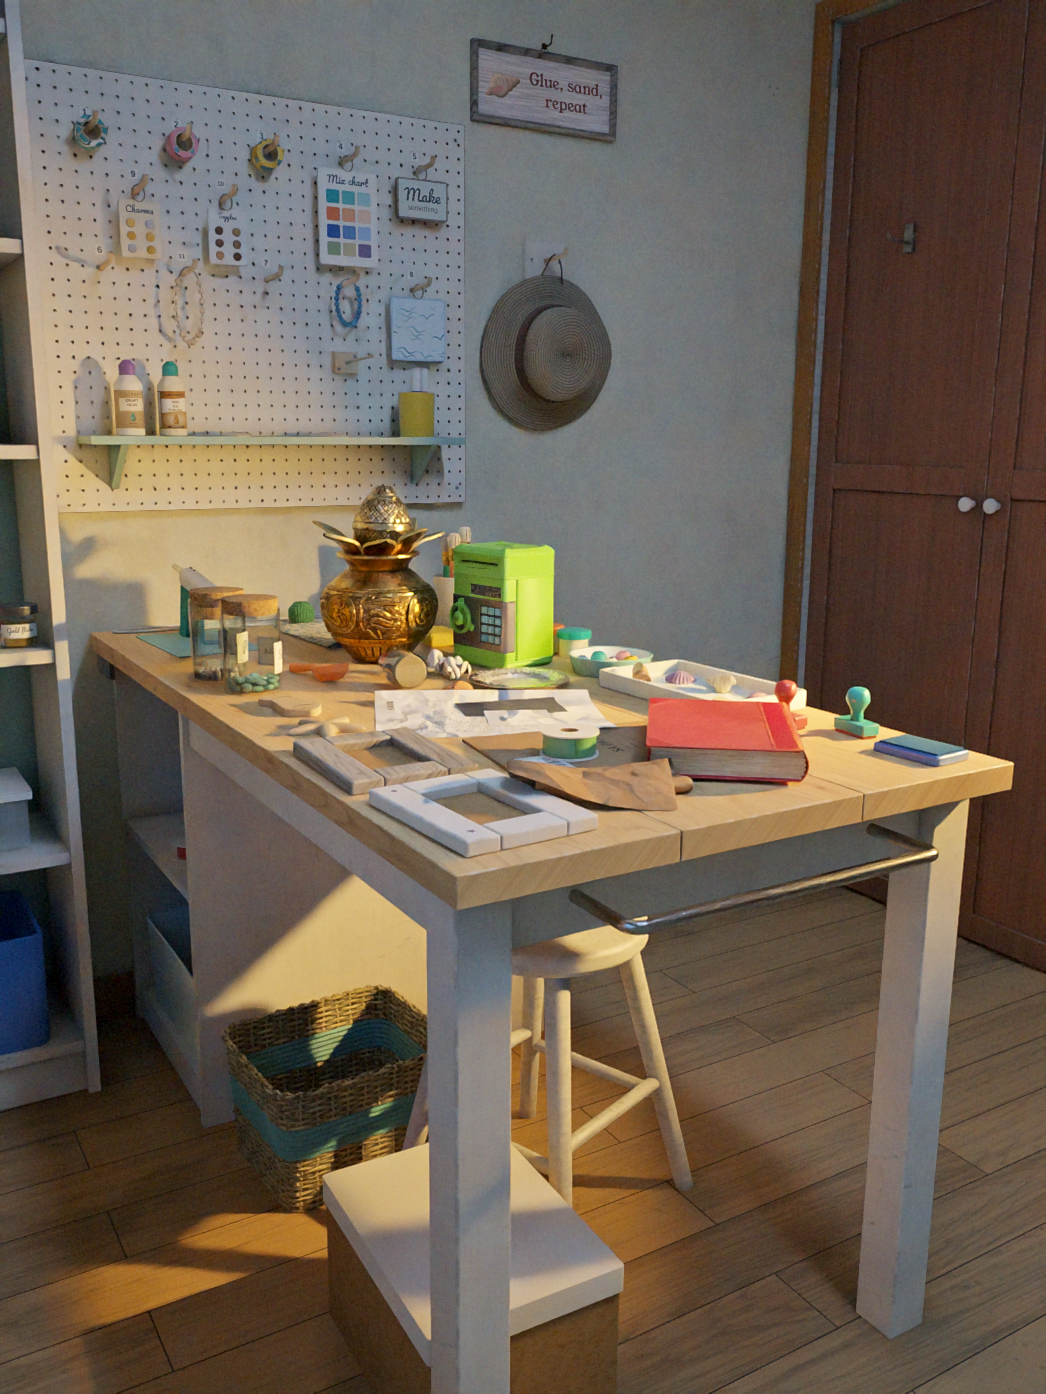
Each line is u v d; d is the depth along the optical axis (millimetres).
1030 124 2380
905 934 1434
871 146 2732
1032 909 2576
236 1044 1925
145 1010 2332
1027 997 2465
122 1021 2340
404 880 1201
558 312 2478
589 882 1162
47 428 1851
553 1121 1601
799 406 2959
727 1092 2102
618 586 2824
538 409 2601
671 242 2721
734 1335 1536
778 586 3084
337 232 2270
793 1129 1992
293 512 2383
